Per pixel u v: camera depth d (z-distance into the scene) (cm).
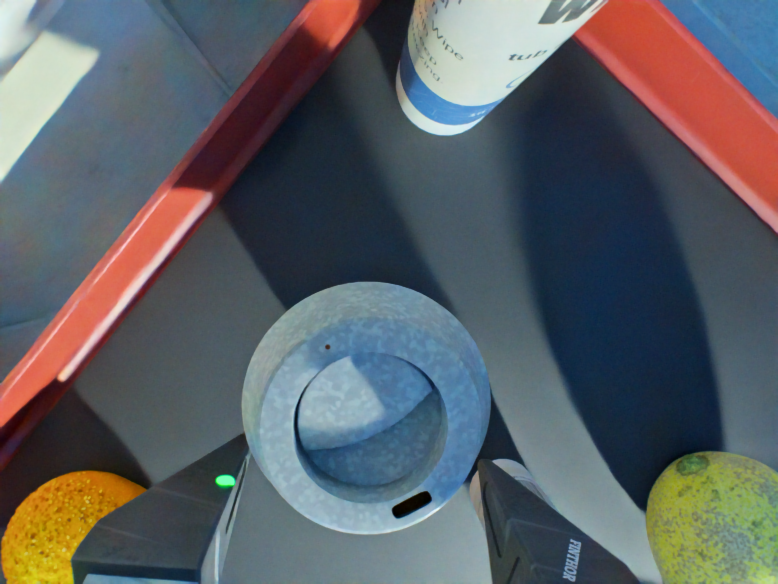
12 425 24.8
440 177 25.6
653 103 26.0
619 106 25.8
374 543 27.5
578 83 25.5
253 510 26.8
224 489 13.5
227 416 26.2
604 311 27.0
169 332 25.5
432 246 25.9
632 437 27.9
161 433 26.0
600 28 24.5
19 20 14.7
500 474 16.5
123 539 11.1
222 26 28.2
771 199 26.3
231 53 31.4
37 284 31.0
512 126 25.5
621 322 27.1
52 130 22.1
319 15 21.3
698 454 25.5
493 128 25.5
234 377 26.0
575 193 26.1
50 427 25.6
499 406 27.1
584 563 12.6
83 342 25.0
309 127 24.9
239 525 26.9
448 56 16.1
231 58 31.9
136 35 22.5
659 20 21.6
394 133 25.2
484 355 26.8
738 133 23.9
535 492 23.8
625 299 27.0
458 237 26.0
